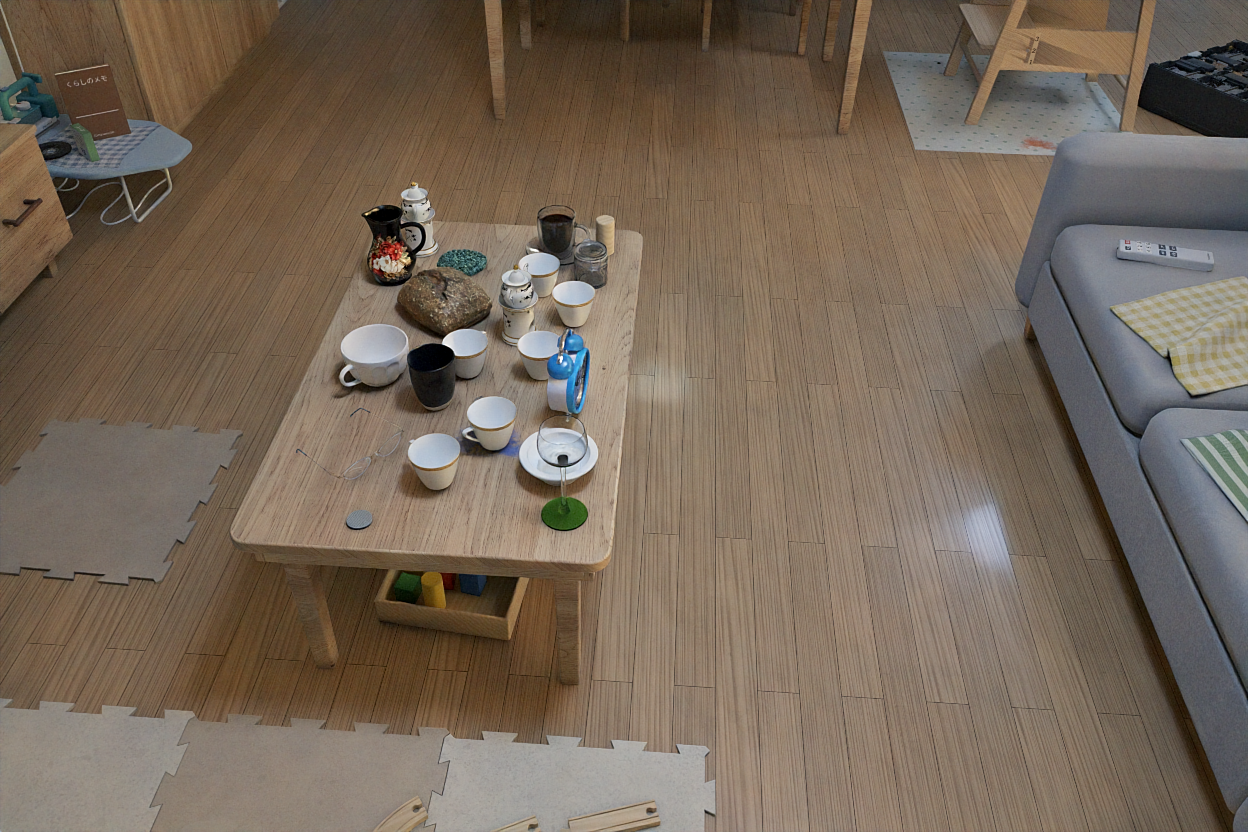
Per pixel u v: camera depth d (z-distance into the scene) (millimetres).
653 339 2679
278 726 1784
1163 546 1821
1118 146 2324
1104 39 3482
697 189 3305
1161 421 1868
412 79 3944
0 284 2551
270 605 1995
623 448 2355
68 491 2213
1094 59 3527
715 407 2472
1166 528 1820
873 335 2707
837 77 4017
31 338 2644
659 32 4359
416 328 2019
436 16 4467
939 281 2910
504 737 1774
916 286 2889
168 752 1743
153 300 2783
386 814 1664
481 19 4447
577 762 1739
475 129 3618
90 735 1765
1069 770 1750
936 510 2218
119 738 1762
